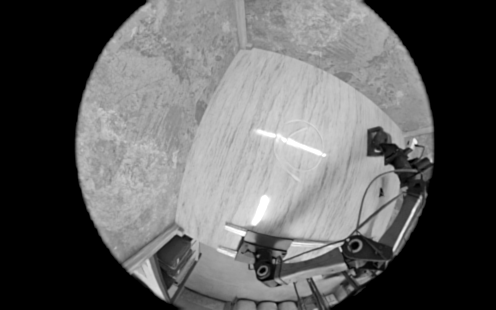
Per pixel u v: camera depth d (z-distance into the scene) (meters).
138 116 0.141
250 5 0.206
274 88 0.397
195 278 0.910
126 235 0.107
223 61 0.354
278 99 0.392
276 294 0.860
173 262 0.502
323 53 0.320
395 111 0.316
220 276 0.934
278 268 0.193
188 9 0.104
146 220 0.187
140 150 0.165
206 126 0.384
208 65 0.288
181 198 0.358
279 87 0.397
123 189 0.123
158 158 0.226
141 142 0.164
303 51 0.356
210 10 0.150
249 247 0.302
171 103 0.218
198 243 0.865
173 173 0.305
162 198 0.262
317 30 0.234
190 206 0.355
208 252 0.993
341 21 0.155
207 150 0.376
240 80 0.402
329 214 0.344
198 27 0.163
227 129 0.382
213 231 0.344
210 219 0.349
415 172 0.110
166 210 0.285
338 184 0.356
